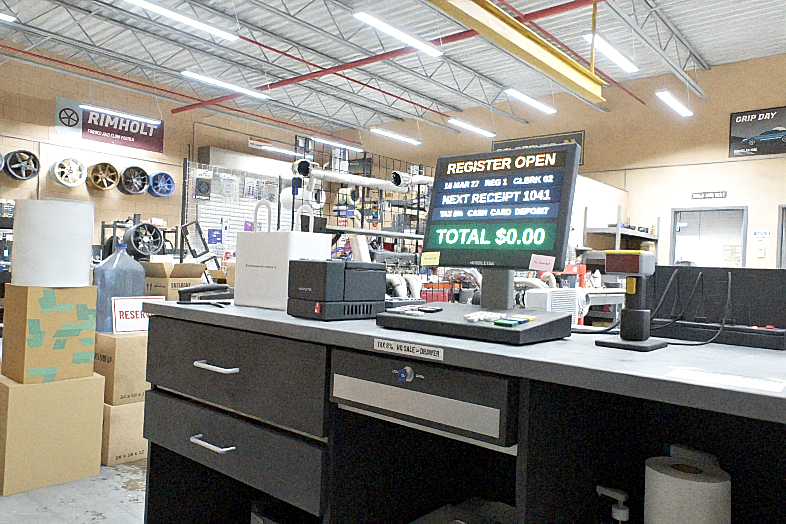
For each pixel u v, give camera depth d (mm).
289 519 1595
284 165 12418
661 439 1336
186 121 11152
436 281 5018
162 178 10592
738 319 1273
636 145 9413
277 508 1566
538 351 985
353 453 1269
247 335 1387
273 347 1323
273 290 1592
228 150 11452
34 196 9253
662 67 8868
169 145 10907
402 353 1069
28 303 2684
